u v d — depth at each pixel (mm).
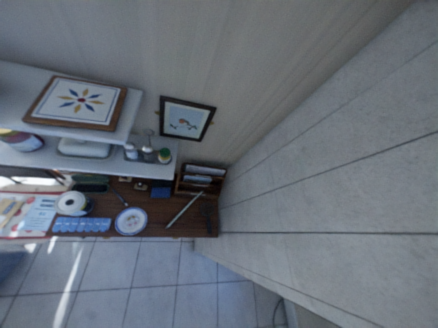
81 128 329
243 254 646
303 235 394
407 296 221
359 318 266
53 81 358
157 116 539
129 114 388
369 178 285
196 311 1282
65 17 292
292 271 408
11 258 1062
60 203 673
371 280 260
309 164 412
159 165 599
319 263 345
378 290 250
